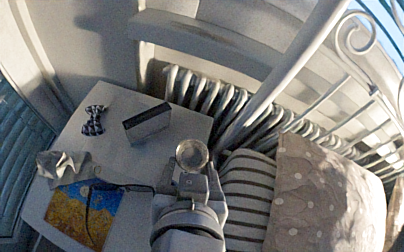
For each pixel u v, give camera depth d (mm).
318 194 263
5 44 276
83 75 508
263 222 322
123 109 446
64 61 464
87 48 392
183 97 535
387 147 276
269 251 243
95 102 441
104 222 298
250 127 560
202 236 112
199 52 296
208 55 296
